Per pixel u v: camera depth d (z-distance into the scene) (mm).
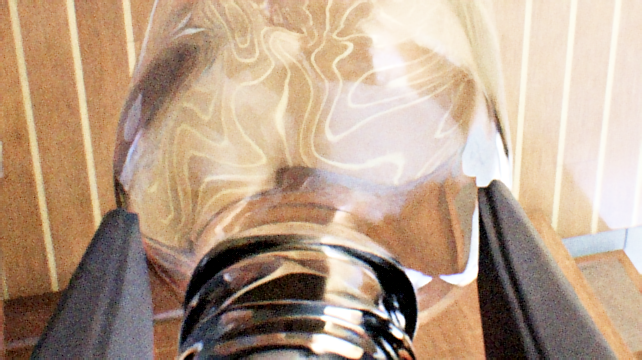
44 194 1432
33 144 1398
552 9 1498
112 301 109
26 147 1397
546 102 1561
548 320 103
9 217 1434
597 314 1475
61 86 1374
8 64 1345
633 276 1644
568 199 1645
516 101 1548
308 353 102
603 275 1644
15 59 1344
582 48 1537
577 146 1607
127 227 119
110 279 111
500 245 113
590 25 1524
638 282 1634
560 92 1560
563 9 1502
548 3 1493
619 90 1583
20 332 1439
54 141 1403
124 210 121
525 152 1589
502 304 109
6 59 1342
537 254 111
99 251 115
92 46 1361
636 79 1582
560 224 1662
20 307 1474
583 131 1598
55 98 1379
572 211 1657
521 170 1601
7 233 1443
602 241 1695
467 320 1474
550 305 105
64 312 107
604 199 1662
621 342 1436
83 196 1447
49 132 1396
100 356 103
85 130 1407
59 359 102
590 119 1592
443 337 1451
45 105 1379
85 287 110
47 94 1374
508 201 118
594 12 1516
